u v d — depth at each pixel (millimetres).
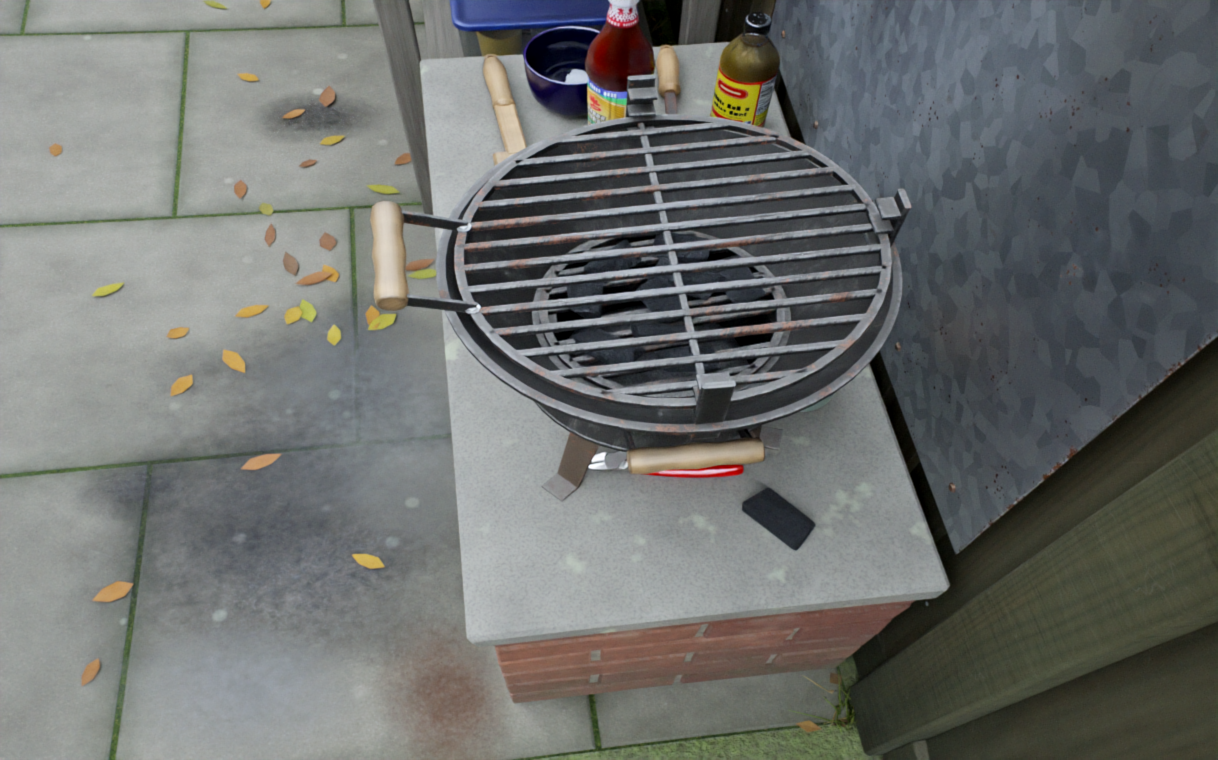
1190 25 592
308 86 2066
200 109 2019
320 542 1526
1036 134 759
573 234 810
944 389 967
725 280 889
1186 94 600
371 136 1997
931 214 950
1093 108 687
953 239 911
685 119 879
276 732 1378
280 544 1522
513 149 1267
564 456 1028
